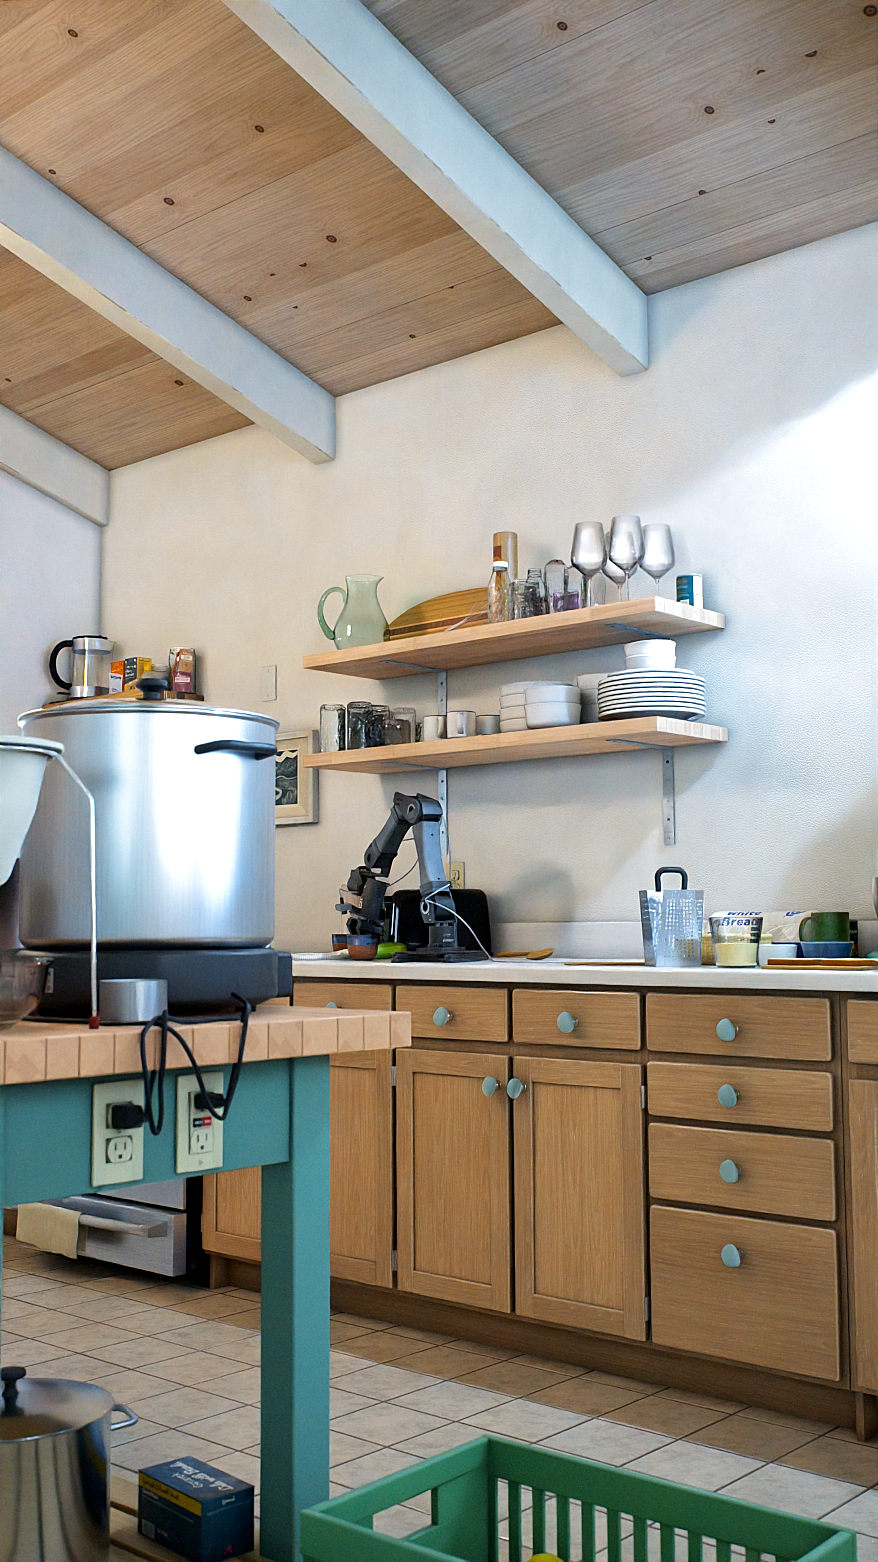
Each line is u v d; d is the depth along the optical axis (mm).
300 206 4169
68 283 4362
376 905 4289
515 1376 3481
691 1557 1684
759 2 3251
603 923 4198
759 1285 3155
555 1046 3561
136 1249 4360
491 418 4605
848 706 3779
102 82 3856
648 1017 3373
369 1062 3922
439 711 4666
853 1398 3107
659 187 3839
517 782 4455
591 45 3447
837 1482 2813
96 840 1920
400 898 4453
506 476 4552
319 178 4046
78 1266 4627
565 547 4390
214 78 3769
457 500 4676
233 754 1984
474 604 4568
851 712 3773
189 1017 1953
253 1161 1929
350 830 4894
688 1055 3324
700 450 4108
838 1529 1577
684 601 4000
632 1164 3377
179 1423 3169
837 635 3810
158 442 5579
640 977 3369
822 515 3857
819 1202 3078
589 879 4265
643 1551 1723
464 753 4238
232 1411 3244
